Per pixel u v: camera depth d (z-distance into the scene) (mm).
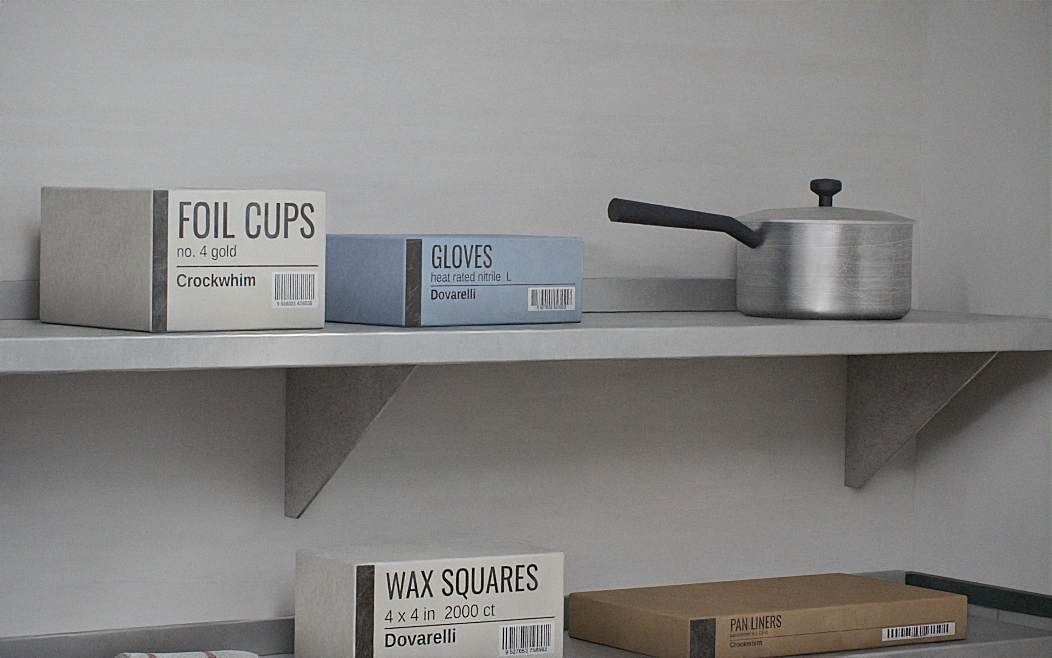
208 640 2818
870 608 2951
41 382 2724
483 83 2969
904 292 2996
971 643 3003
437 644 2725
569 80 3026
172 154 2785
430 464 2958
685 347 2785
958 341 2970
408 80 2921
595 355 2730
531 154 3005
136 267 2519
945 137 3256
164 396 2793
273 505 2863
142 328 2514
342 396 2772
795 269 2959
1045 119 3127
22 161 2703
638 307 3072
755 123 3159
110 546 2770
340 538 2905
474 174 2969
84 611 2759
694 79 3112
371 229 2907
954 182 3245
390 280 2679
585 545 3066
